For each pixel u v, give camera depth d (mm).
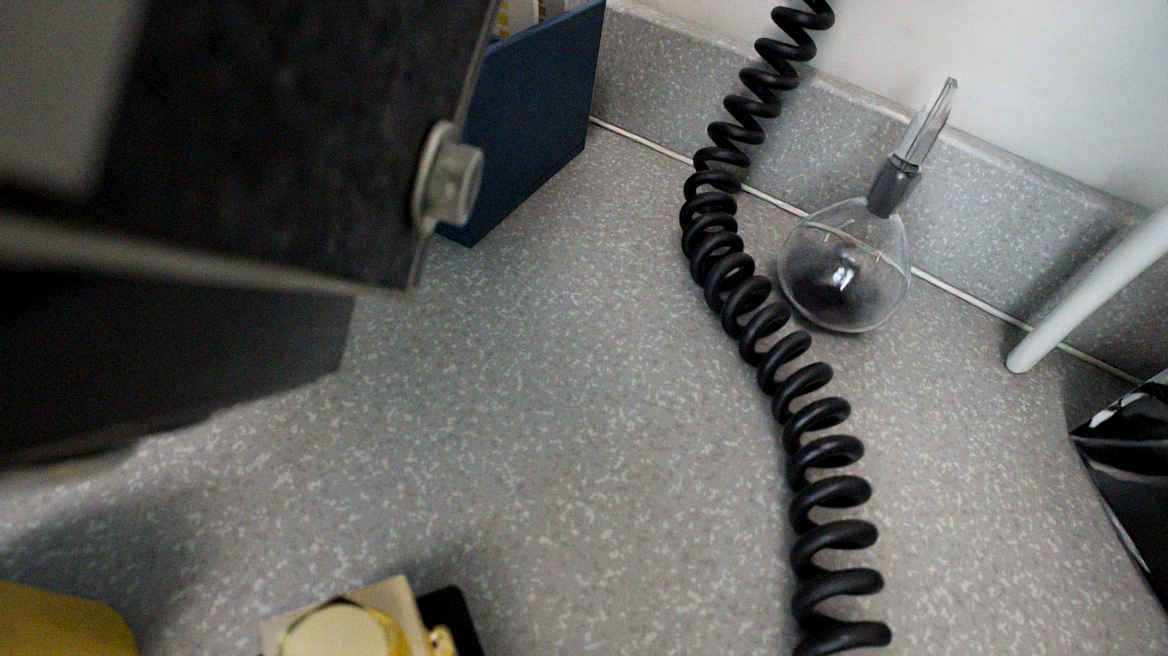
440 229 201
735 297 177
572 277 199
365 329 170
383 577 122
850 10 205
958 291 228
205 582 114
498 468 146
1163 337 196
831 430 171
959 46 193
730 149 223
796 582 136
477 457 147
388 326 172
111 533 117
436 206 85
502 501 140
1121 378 210
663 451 157
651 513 144
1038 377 203
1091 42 173
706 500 148
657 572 133
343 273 62
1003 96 194
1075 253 196
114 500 122
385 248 76
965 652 128
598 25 213
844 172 229
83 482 123
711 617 127
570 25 193
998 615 136
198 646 105
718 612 128
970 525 154
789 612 130
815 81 214
